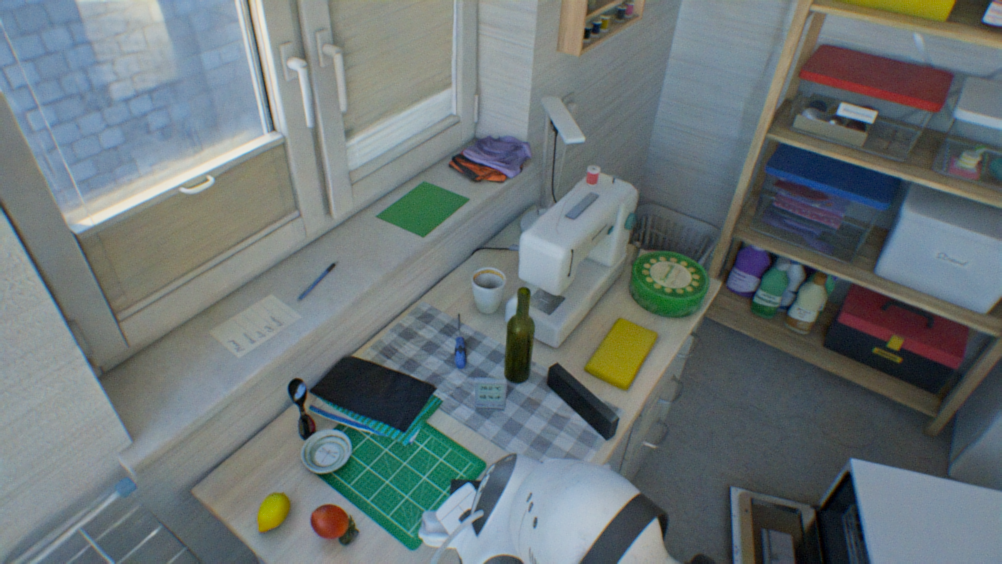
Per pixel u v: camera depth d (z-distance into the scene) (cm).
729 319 249.5
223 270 125.0
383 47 140.0
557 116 152.0
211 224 119.4
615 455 173.9
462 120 173.8
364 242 146.8
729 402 230.1
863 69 192.4
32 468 90.5
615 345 146.2
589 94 199.6
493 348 146.2
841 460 212.4
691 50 242.5
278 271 138.0
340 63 122.0
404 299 156.4
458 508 86.5
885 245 209.8
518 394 136.1
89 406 94.2
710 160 261.0
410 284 156.0
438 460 122.8
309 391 133.5
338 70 122.7
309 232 141.1
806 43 212.3
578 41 164.8
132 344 114.3
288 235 136.0
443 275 168.0
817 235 214.5
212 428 118.0
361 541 110.2
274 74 117.0
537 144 183.3
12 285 78.3
